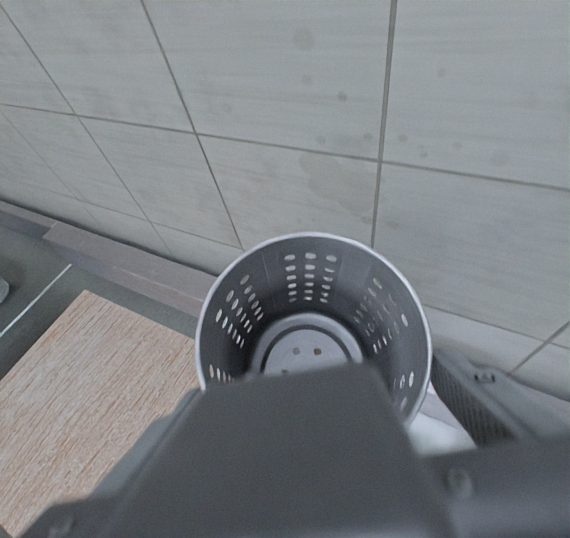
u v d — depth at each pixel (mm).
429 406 355
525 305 248
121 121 299
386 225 250
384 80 170
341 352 259
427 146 187
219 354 182
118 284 586
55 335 540
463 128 171
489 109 159
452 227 223
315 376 53
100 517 62
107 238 544
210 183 311
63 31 246
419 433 374
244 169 274
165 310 535
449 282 267
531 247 207
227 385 56
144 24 209
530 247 207
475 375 109
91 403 460
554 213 184
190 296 445
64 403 467
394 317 177
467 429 112
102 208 483
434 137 181
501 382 103
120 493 67
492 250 223
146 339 507
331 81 183
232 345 212
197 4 184
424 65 157
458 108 164
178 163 310
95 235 552
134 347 502
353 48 165
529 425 81
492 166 179
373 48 161
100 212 500
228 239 382
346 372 52
